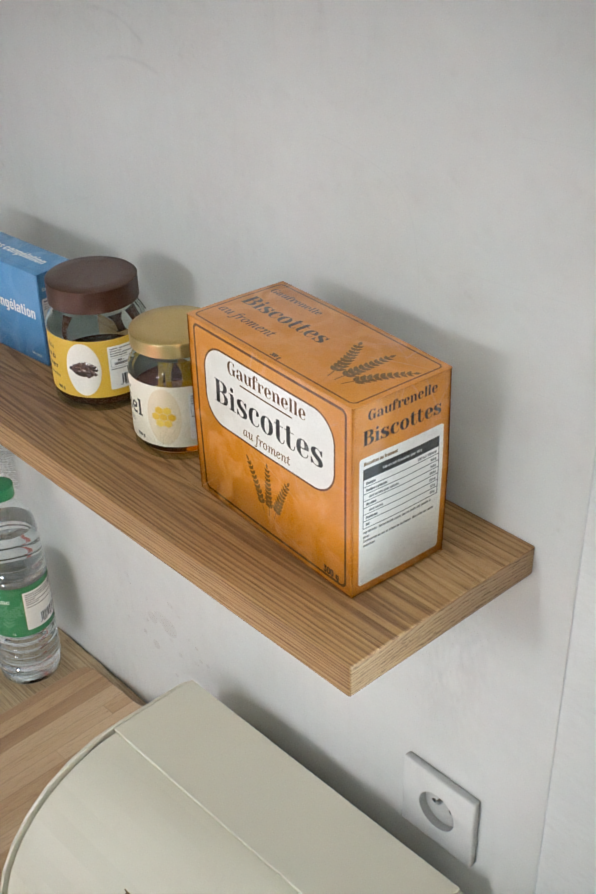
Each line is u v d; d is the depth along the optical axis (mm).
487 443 811
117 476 901
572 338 720
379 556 769
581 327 712
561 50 649
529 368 756
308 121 823
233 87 869
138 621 1357
